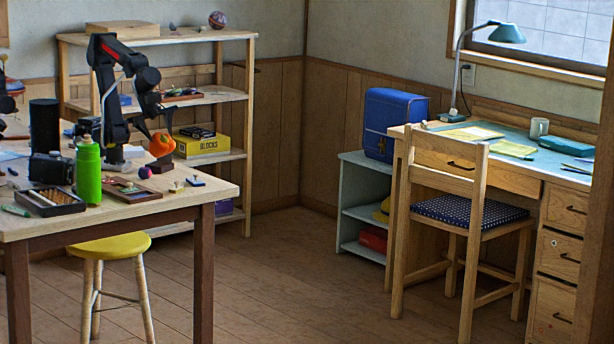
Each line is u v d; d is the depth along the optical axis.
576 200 3.886
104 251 3.675
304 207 5.869
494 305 4.672
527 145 4.351
